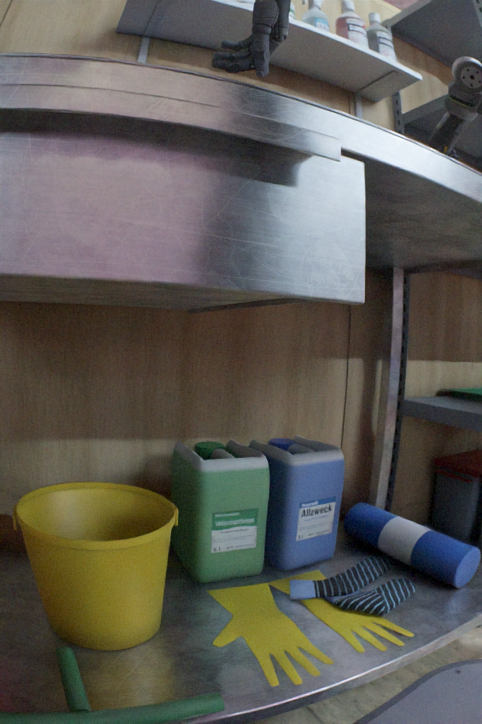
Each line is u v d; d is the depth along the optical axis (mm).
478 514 1151
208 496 774
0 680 410
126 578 537
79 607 522
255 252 375
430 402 1134
